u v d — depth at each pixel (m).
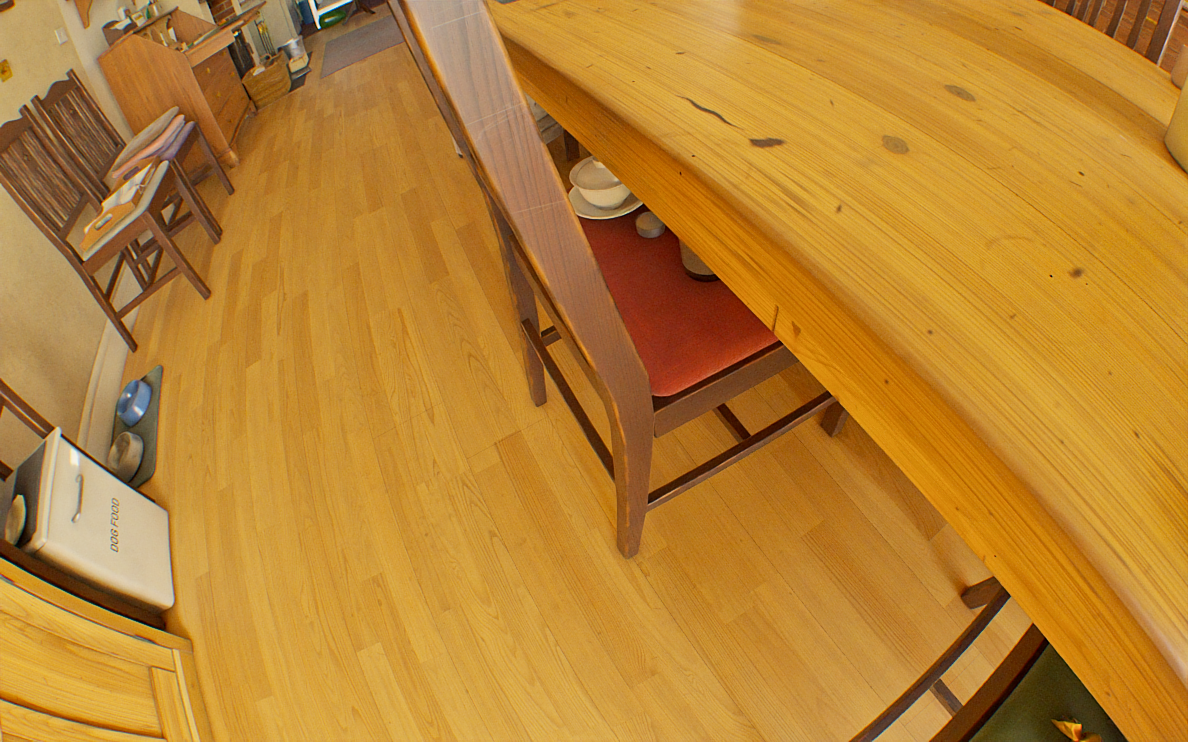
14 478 0.385
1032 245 0.232
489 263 1.334
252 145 2.130
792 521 0.890
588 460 0.978
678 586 0.823
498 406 1.056
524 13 0.504
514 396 1.071
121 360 1.129
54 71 0.695
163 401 1.047
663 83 0.343
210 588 0.729
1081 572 0.137
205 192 1.865
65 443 0.508
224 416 1.024
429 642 0.739
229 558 0.785
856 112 0.314
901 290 0.211
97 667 0.322
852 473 0.943
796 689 0.698
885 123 0.306
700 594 0.813
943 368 0.185
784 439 0.996
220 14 2.368
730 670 0.726
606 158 0.518
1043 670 0.319
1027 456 0.159
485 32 0.192
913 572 0.810
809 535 0.872
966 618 0.742
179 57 1.389
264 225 1.569
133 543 0.629
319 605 0.756
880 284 0.214
